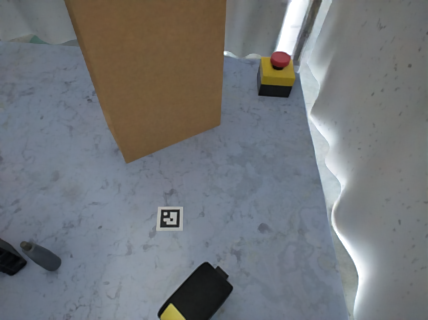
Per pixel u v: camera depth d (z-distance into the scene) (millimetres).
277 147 534
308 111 1604
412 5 333
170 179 484
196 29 384
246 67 670
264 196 472
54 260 378
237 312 371
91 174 483
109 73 364
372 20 395
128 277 391
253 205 462
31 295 373
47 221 432
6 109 562
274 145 536
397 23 357
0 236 416
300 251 421
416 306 268
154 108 443
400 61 333
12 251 373
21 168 485
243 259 411
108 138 530
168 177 486
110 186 472
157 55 381
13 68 634
